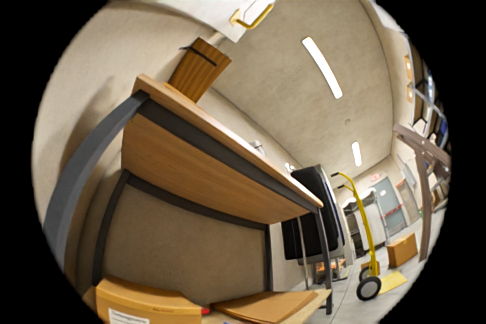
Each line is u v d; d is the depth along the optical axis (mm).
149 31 198
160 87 293
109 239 362
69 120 113
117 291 127
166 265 508
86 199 306
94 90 162
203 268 637
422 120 737
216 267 695
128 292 157
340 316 257
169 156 486
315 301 373
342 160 3279
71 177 90
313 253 915
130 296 142
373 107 1890
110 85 222
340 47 1205
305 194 728
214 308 413
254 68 1716
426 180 311
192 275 566
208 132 406
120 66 209
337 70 1538
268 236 1091
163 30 252
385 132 2322
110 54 135
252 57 1580
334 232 888
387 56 856
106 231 339
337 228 1000
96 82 152
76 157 106
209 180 608
